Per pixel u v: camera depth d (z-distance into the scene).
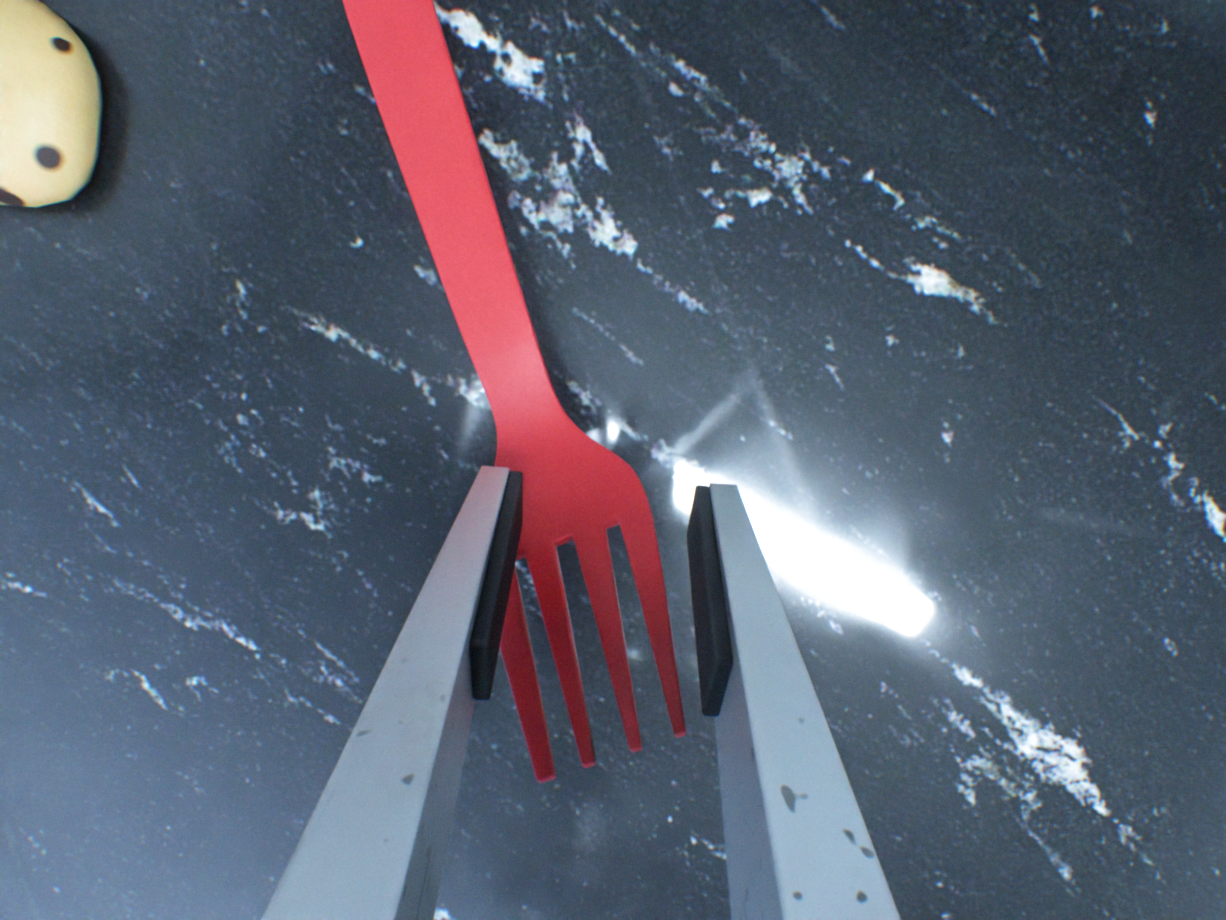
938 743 0.210
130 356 0.189
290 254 0.186
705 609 0.088
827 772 0.065
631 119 0.184
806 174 0.187
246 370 0.190
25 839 0.206
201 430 0.192
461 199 0.122
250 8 0.178
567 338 0.191
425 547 0.198
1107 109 0.187
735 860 0.071
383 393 0.192
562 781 0.208
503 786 0.208
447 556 0.087
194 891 0.209
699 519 0.098
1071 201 0.190
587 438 0.118
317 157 0.183
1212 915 0.220
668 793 0.209
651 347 0.192
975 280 0.192
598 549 0.107
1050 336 0.195
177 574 0.197
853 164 0.187
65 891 0.208
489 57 0.181
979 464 0.199
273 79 0.181
